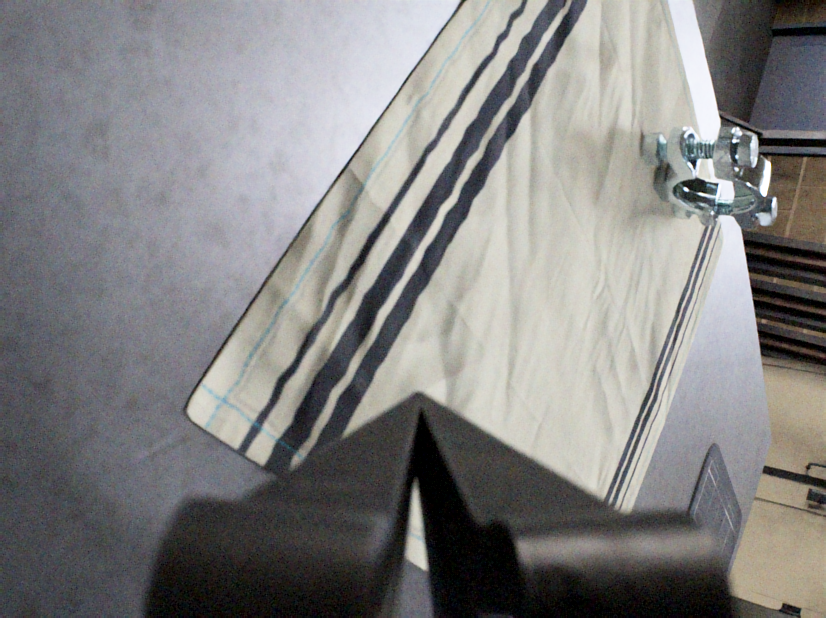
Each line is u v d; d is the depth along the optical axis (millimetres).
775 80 3920
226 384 184
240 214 181
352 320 220
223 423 185
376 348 231
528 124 284
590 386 374
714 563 56
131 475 165
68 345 148
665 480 522
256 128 181
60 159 141
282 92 186
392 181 225
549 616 53
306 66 191
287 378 201
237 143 177
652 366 452
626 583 55
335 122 203
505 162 276
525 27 275
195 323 175
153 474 170
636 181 387
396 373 241
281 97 186
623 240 382
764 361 2348
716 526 698
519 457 94
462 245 261
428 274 247
